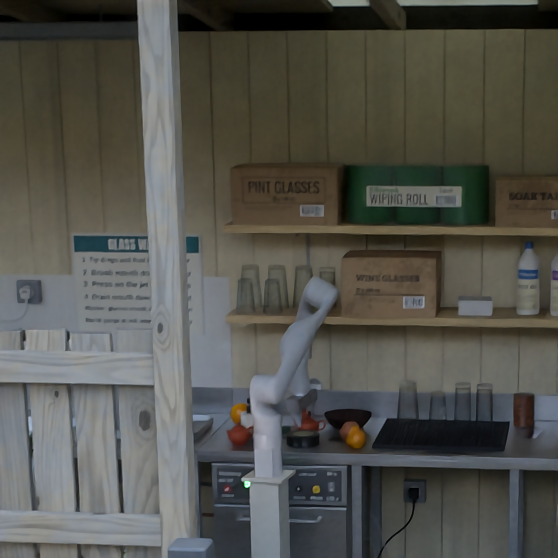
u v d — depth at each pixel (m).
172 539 3.681
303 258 5.923
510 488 5.462
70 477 3.715
